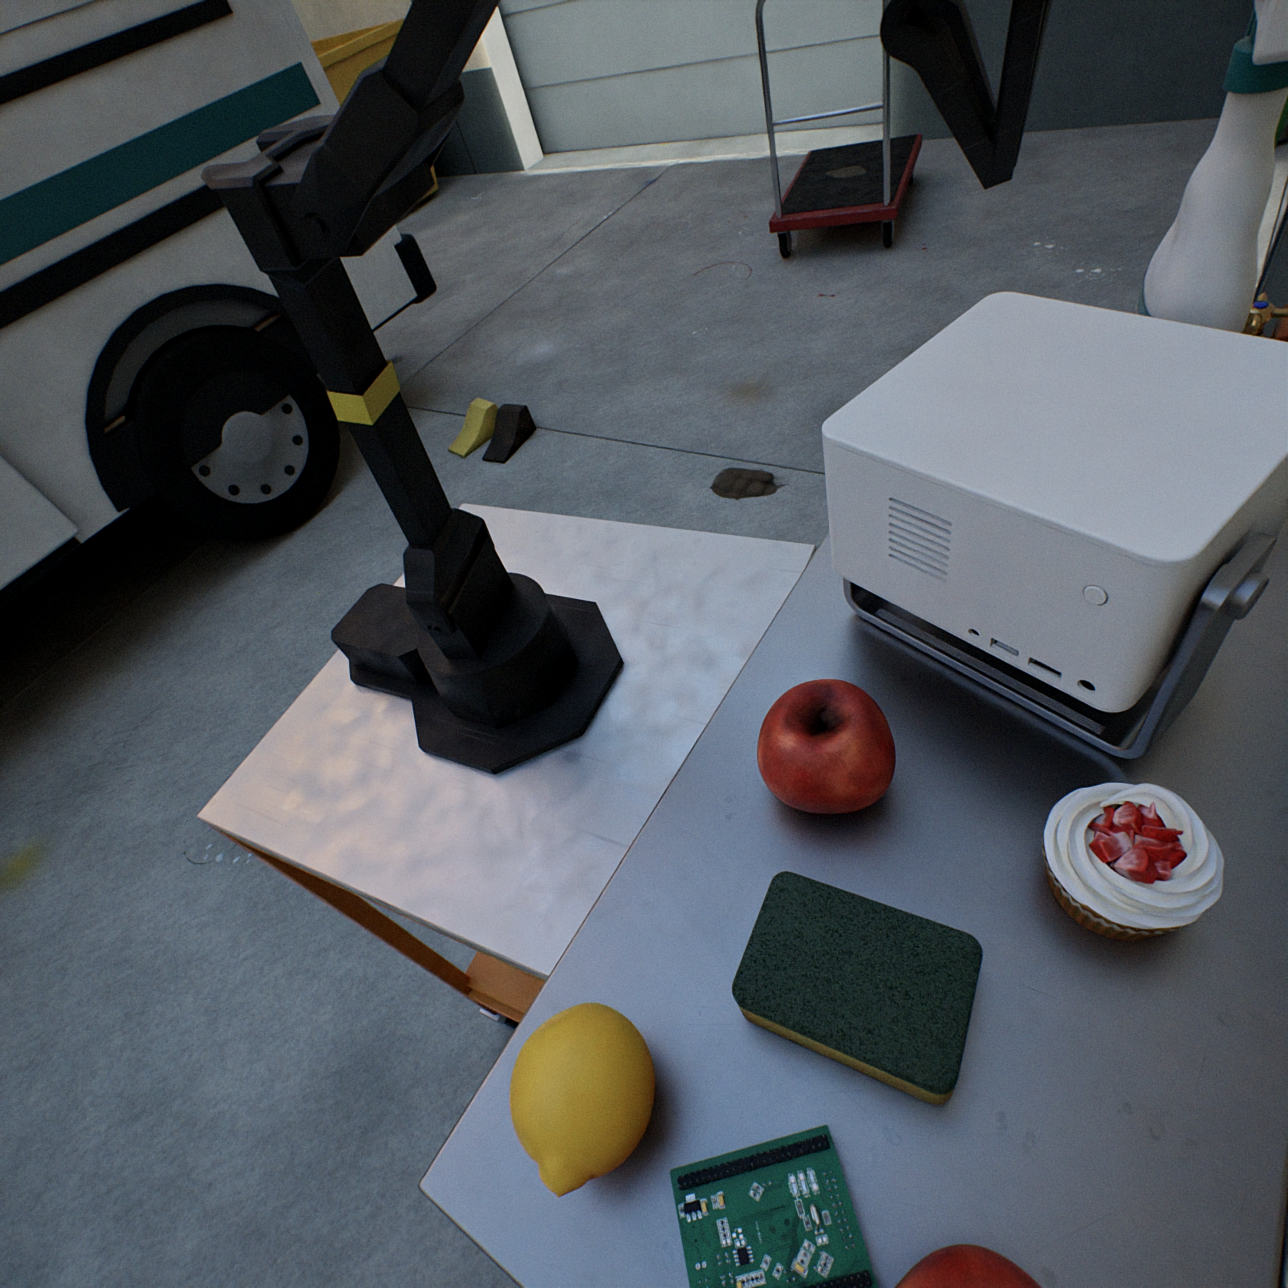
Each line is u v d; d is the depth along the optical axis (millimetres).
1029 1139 288
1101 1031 306
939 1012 296
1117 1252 262
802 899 338
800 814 401
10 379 1734
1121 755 373
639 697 656
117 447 1966
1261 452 279
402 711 714
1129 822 309
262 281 2135
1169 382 318
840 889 338
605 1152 281
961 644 438
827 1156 291
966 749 403
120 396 1961
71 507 1901
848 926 326
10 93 1600
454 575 576
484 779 636
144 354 1981
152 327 1979
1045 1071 301
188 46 1843
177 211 1911
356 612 745
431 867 591
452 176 5058
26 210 1677
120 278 1856
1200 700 389
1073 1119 289
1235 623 414
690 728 620
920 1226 279
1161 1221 265
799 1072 321
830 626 482
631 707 650
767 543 748
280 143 368
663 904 386
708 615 701
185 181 1914
